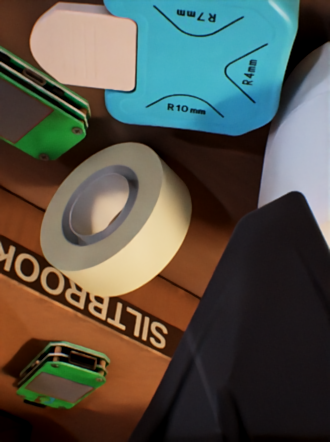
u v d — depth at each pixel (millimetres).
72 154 299
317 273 120
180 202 270
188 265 357
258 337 120
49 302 317
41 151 281
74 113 268
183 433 118
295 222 128
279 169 221
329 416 108
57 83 265
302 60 234
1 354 370
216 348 123
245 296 125
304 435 109
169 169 275
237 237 132
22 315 331
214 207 316
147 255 261
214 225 327
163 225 261
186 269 360
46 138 275
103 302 335
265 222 131
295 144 215
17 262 311
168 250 265
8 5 240
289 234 127
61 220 283
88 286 272
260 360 118
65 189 293
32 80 259
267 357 118
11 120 269
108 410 416
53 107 261
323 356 113
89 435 457
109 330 333
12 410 438
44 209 333
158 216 259
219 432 115
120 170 285
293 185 208
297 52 241
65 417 435
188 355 123
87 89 268
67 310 322
